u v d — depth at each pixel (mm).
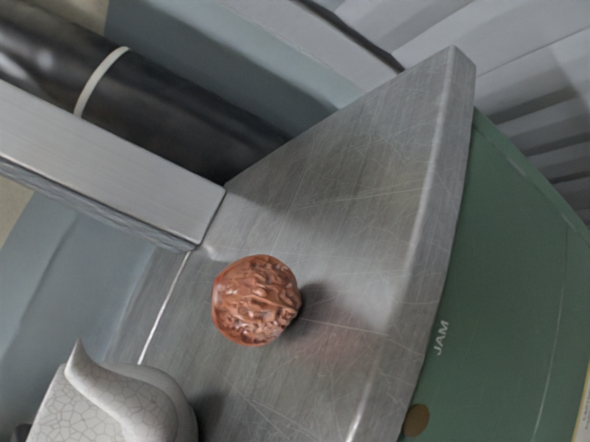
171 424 137
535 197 211
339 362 121
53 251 711
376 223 147
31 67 433
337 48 357
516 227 190
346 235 161
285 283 152
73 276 725
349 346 122
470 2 282
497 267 174
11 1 406
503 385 165
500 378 164
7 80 441
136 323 494
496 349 164
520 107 369
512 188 195
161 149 546
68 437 123
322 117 616
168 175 377
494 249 174
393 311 114
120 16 486
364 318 123
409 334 115
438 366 141
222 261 291
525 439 173
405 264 121
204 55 538
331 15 395
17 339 639
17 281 661
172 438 137
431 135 144
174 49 540
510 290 178
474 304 159
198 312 277
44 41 428
